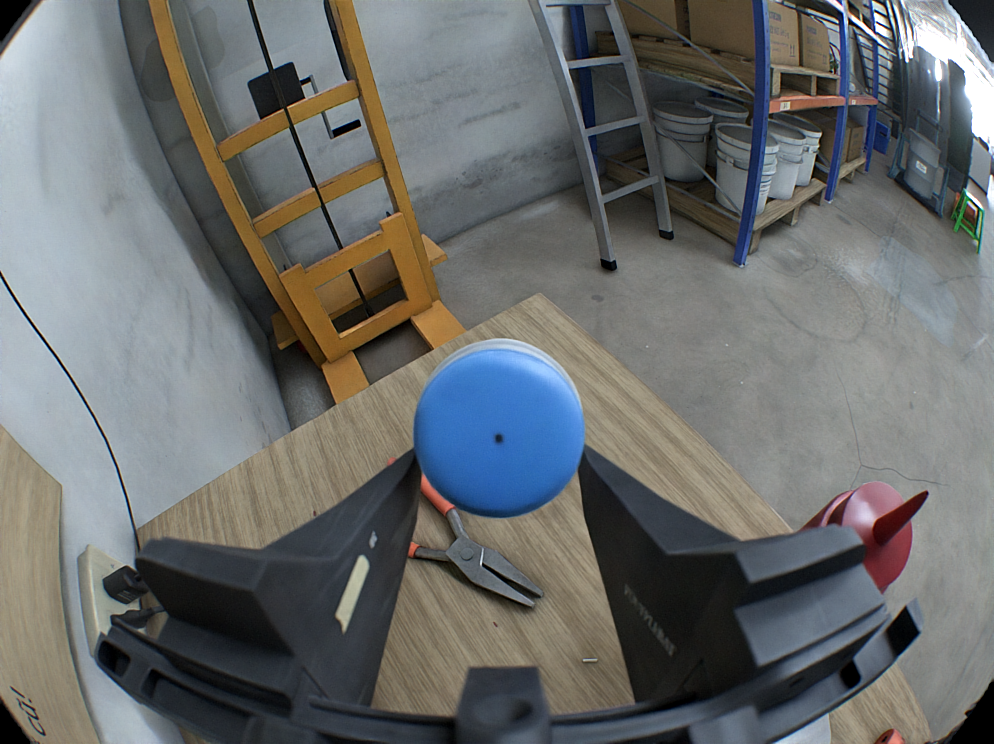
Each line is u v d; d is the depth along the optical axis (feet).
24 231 0.812
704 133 5.476
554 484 0.300
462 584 0.949
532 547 0.984
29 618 0.311
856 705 0.434
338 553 0.231
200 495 1.218
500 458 0.297
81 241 1.419
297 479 1.213
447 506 1.052
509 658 0.812
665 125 5.617
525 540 0.999
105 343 1.512
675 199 6.254
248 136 3.043
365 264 5.582
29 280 0.867
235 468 1.274
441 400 0.302
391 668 0.822
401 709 0.748
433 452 0.302
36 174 0.865
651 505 0.278
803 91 3.969
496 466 0.298
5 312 0.667
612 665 0.758
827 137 5.837
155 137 3.244
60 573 0.573
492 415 0.298
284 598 0.169
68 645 0.419
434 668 0.815
